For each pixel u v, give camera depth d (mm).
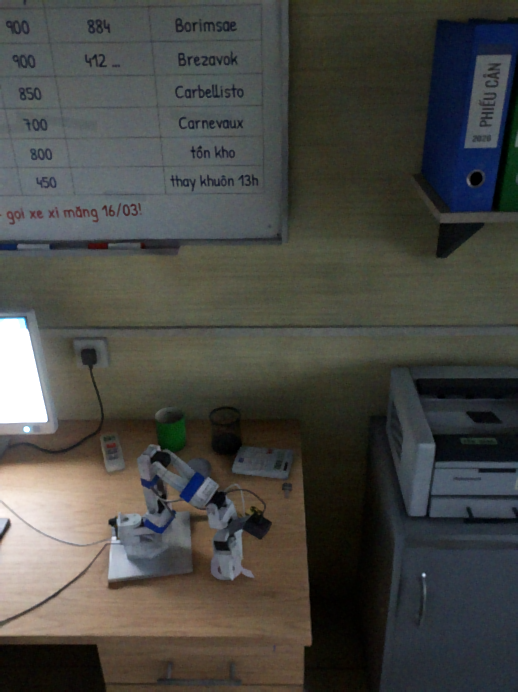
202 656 1291
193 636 1201
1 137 1451
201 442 1720
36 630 1218
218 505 1235
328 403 1783
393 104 1401
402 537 1407
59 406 1808
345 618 2098
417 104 1400
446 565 1460
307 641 1199
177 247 1548
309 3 1312
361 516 1983
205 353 1714
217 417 1703
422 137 1433
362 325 1659
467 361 1708
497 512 1414
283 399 1780
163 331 1667
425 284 1604
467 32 1106
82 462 1655
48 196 1514
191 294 1631
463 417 1481
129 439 1737
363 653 1982
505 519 1372
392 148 1446
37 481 1593
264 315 1656
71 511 1497
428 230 1537
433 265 1579
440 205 1253
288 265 1587
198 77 1381
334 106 1406
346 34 1337
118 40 1350
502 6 1308
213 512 1235
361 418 1805
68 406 1807
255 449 1662
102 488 1565
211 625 1219
